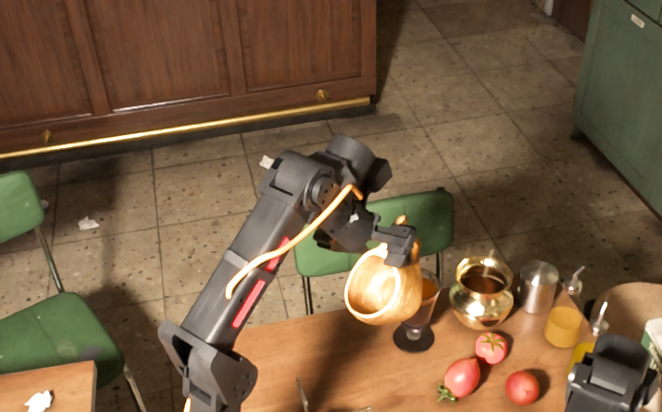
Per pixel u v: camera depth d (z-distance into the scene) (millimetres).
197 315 871
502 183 3045
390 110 3525
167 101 3239
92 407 1360
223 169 3217
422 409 1317
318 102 3208
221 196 3069
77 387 1392
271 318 2527
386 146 3293
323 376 1384
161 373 2367
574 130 3249
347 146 969
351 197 979
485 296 1391
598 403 762
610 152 2954
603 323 1261
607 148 2970
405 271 1086
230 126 3399
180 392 2305
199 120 3141
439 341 1436
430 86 3680
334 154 971
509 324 1461
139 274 2728
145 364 2398
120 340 2483
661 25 2534
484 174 3099
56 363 1824
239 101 3297
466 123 3406
